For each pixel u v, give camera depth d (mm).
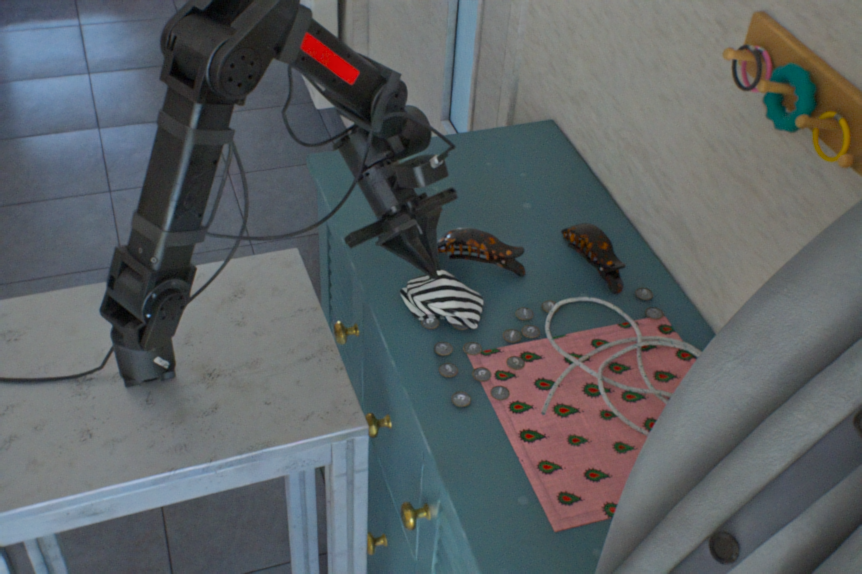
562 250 1332
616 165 1401
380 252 1314
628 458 1078
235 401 1092
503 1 1763
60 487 1003
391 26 2472
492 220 1373
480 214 1382
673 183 1264
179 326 1173
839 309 664
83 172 2937
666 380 1164
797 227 1047
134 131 3102
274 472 1077
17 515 987
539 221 1376
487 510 1022
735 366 723
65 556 1533
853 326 660
